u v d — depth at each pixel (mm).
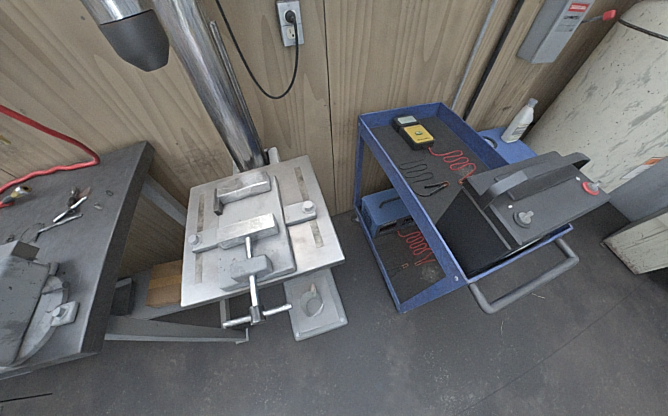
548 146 1015
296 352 1009
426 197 648
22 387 844
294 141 859
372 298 1158
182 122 629
